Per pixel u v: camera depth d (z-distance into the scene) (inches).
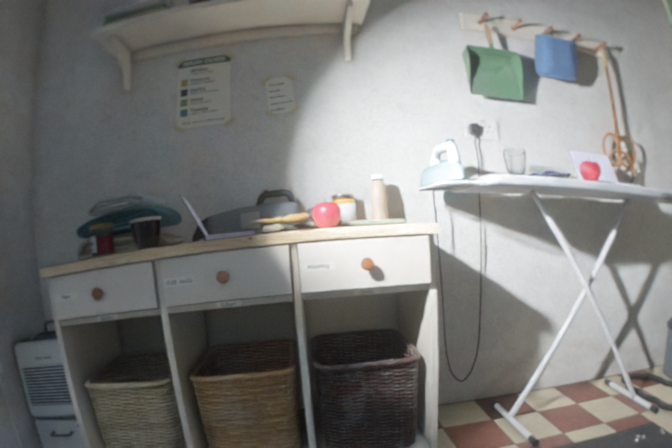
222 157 56.74
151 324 60.78
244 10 44.84
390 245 43.87
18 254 51.42
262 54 53.26
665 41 55.16
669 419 50.87
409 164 59.28
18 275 51.55
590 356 69.73
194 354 53.76
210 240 42.04
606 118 59.29
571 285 65.98
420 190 54.68
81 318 43.22
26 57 44.51
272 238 42.50
